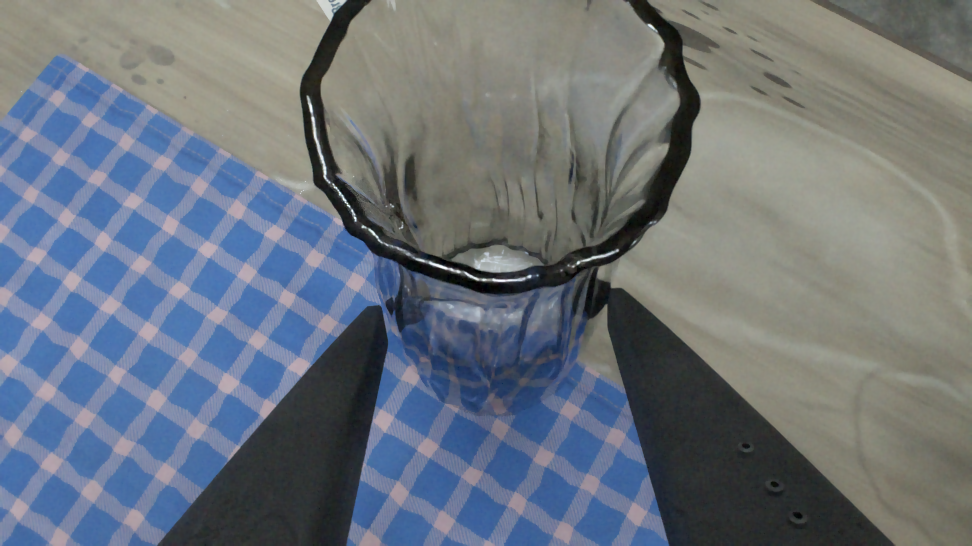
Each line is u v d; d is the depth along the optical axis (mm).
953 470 299
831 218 330
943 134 343
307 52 352
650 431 148
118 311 313
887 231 329
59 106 341
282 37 354
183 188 330
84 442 298
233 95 345
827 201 333
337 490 139
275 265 320
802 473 128
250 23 357
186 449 298
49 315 313
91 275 318
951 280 322
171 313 313
